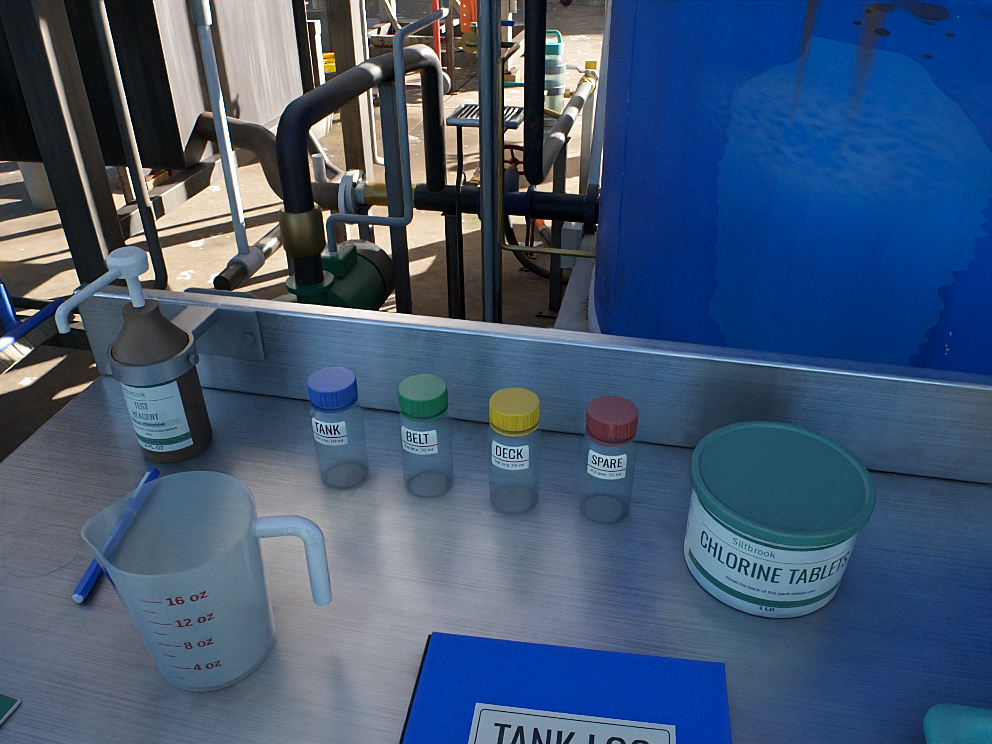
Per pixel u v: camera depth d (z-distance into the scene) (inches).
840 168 39.79
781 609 21.58
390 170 85.35
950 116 34.50
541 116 76.82
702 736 18.01
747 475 21.96
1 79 93.32
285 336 29.31
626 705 18.73
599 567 23.51
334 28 131.38
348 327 28.50
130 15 85.82
